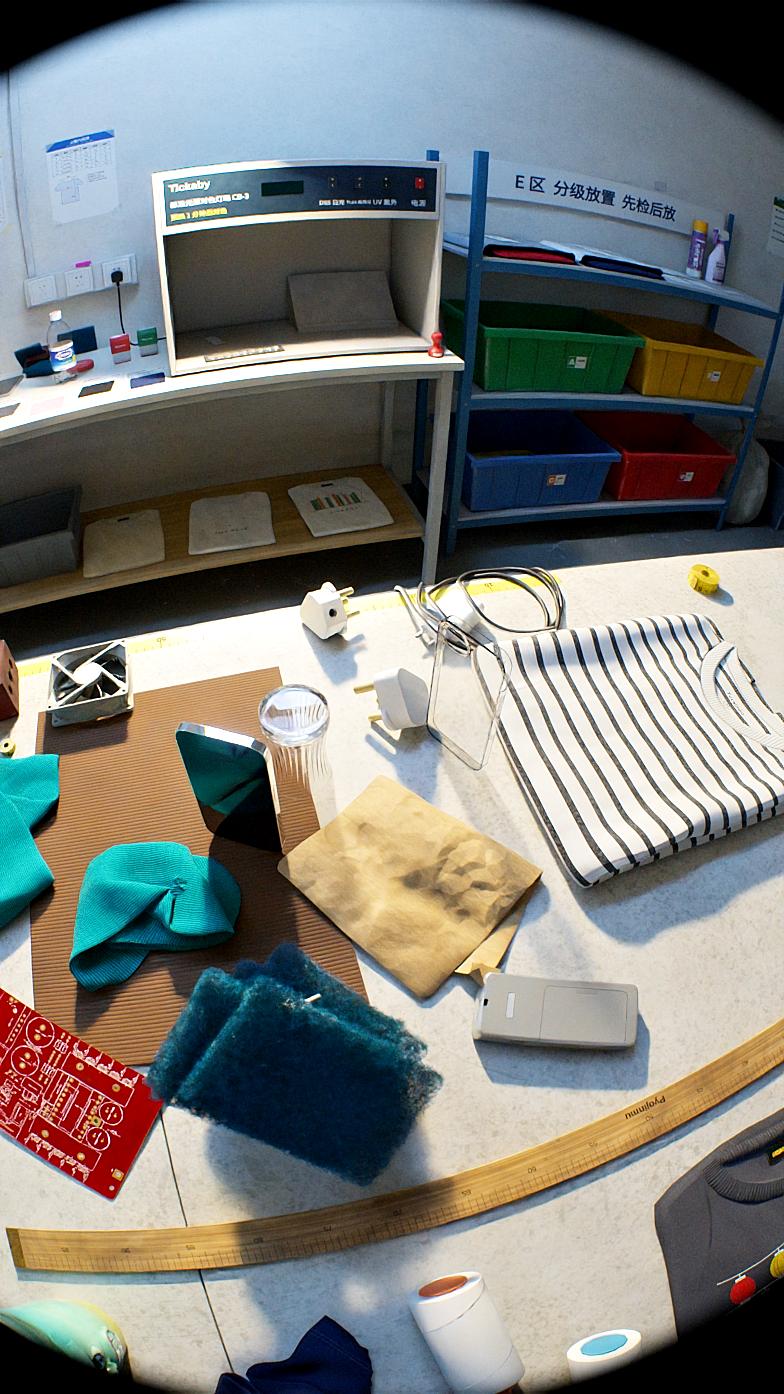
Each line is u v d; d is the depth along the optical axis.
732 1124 0.362
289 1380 0.235
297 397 2.074
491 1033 0.422
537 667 0.661
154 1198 0.341
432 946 0.482
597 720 0.621
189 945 0.476
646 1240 0.306
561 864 0.538
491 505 2.161
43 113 1.059
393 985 0.468
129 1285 0.286
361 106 1.307
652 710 0.631
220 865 0.530
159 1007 0.446
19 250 1.390
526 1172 0.356
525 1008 0.434
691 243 1.757
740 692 0.664
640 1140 0.363
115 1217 0.326
